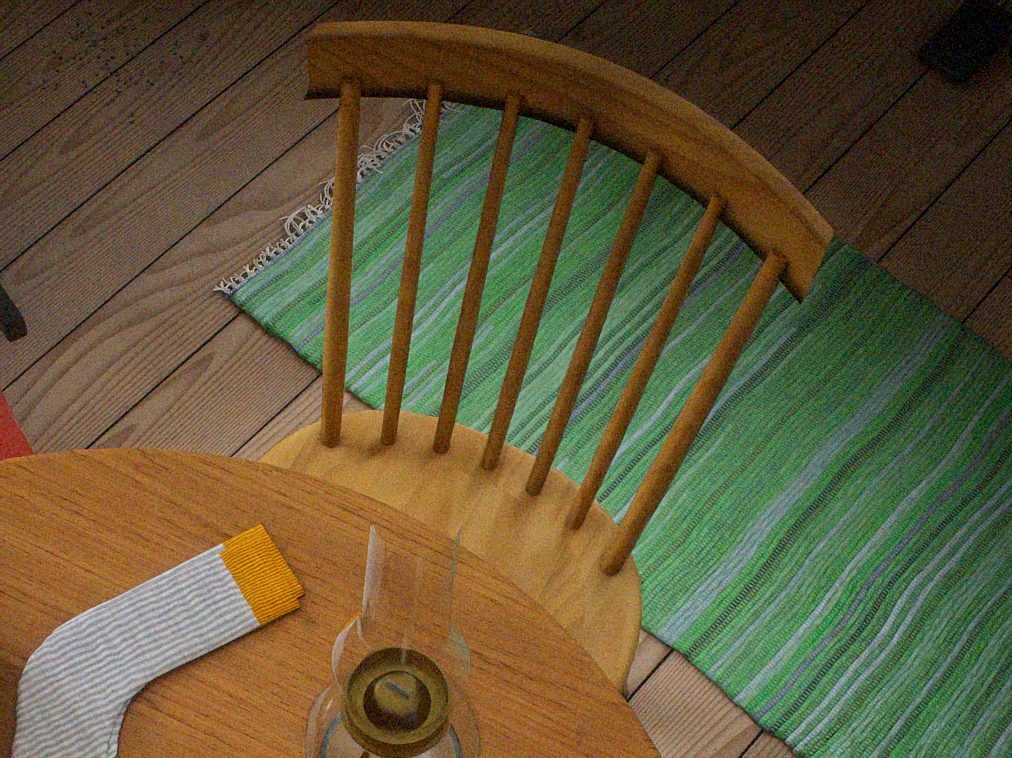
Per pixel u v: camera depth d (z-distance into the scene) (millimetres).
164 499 1024
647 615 1810
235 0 2160
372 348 1939
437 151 2055
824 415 1913
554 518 1357
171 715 969
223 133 2070
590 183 2039
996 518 1863
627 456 1886
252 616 987
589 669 983
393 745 765
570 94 1066
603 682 980
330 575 1005
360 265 1985
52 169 2045
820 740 1755
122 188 2034
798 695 1776
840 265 1997
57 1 2158
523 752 963
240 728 967
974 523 1860
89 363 1933
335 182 1156
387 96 1096
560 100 1075
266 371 1932
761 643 1799
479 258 1199
